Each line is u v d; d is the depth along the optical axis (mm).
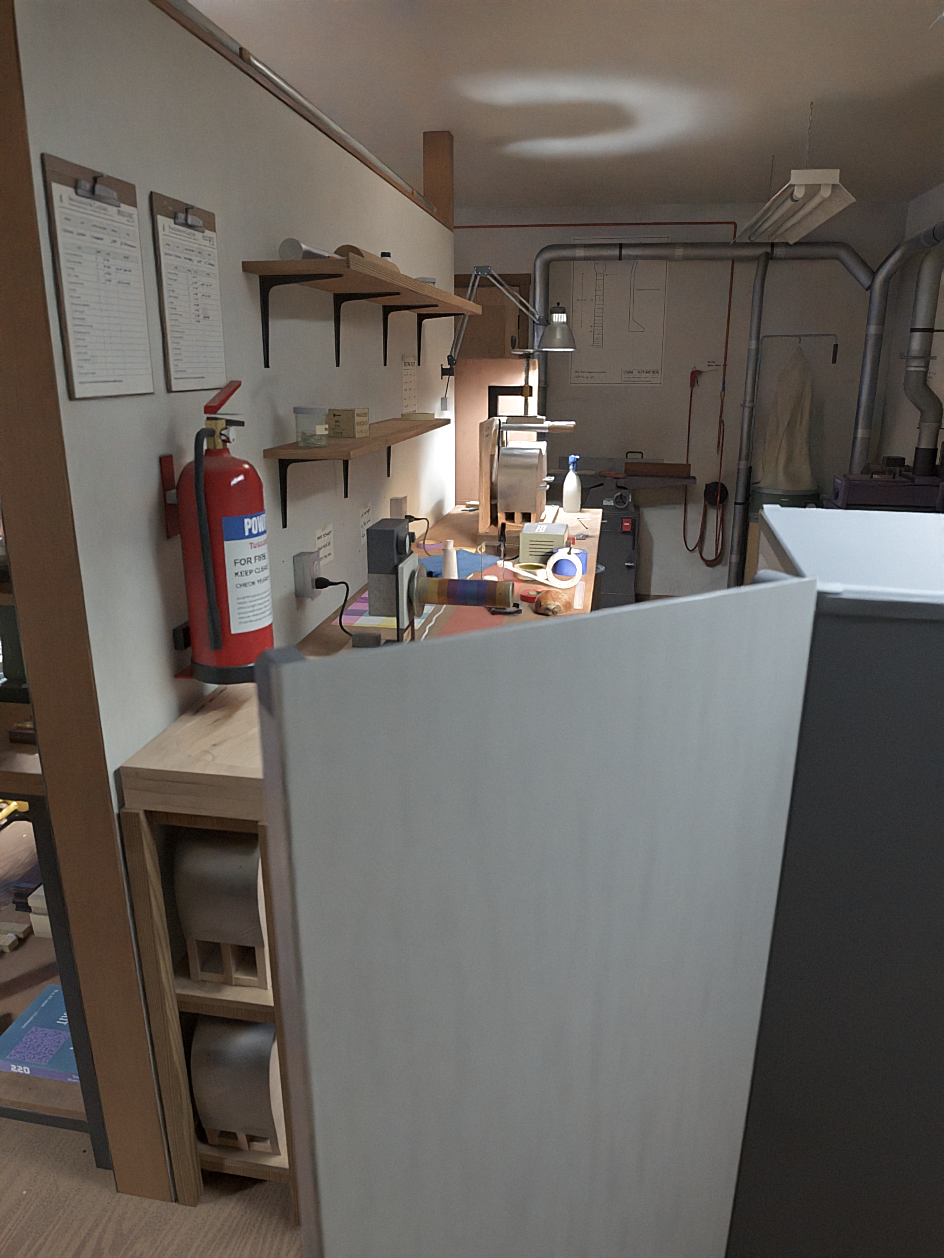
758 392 5504
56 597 1270
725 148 3883
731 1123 999
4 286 1143
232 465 1420
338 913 646
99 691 1314
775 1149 1022
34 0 1070
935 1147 974
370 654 602
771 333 5388
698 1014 906
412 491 3299
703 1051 930
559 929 767
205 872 1457
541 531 2917
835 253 5047
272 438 1930
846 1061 966
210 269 1574
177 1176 1600
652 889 815
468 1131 780
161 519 1471
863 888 901
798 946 936
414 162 4212
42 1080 1735
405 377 3093
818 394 5447
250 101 1713
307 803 608
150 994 1472
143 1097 1550
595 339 5571
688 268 5358
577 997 804
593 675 707
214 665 1490
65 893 1436
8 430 1204
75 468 1225
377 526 1876
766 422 5550
